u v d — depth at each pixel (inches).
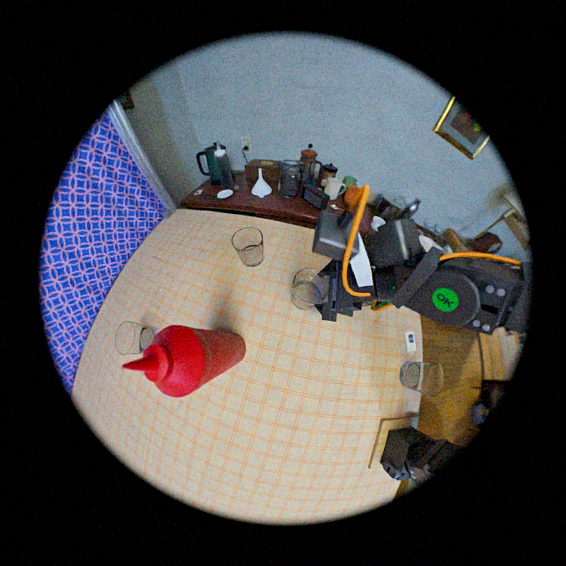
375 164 22.33
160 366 2.88
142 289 11.98
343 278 4.85
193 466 4.46
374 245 6.18
